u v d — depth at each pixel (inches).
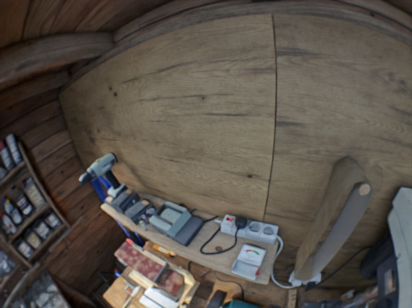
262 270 15.65
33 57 8.96
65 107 31.91
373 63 6.84
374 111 8.65
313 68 9.80
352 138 10.78
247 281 30.03
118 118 22.66
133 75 17.28
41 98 26.57
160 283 22.27
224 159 18.01
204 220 23.49
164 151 21.59
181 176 22.68
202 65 13.55
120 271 46.37
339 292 20.86
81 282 38.64
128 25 17.84
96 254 48.38
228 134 16.22
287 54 10.16
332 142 11.91
